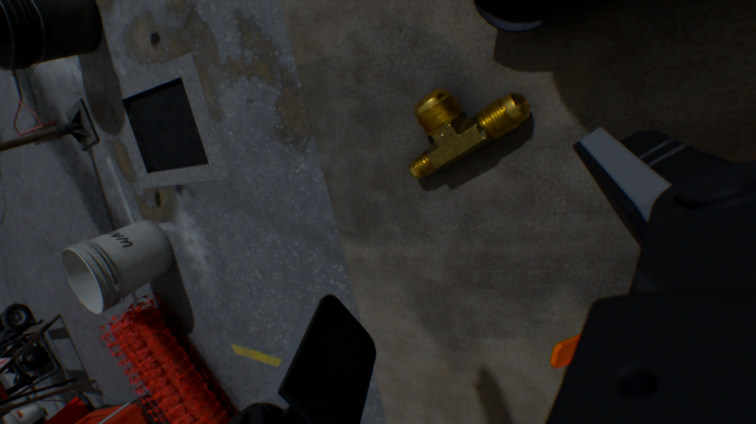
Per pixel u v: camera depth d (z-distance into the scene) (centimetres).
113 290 176.4
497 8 18.4
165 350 203.7
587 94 18.8
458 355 27.8
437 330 28.1
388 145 25.6
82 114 202.7
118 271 177.6
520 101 19.3
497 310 25.1
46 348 384.4
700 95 16.5
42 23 151.7
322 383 9.9
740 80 16.0
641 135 7.8
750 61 15.8
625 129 18.3
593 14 17.6
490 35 20.4
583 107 19.1
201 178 168.7
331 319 11.5
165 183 184.2
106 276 173.5
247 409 9.0
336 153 28.0
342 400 10.1
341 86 26.1
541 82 19.8
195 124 163.2
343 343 11.3
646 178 6.0
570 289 22.2
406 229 26.8
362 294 30.8
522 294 23.9
